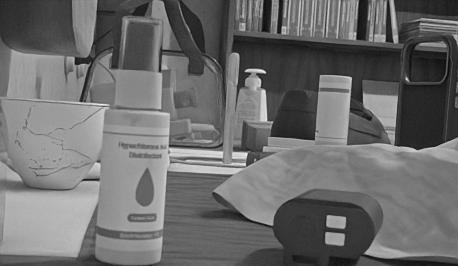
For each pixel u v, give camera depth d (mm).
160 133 327
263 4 2891
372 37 2726
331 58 2933
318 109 690
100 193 330
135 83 325
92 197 560
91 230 411
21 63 1210
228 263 348
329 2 2695
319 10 2695
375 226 340
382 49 2752
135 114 321
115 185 323
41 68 1440
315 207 343
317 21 2696
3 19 804
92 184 648
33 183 586
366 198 372
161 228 334
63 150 570
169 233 419
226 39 2623
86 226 429
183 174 792
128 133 321
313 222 343
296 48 2914
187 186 675
